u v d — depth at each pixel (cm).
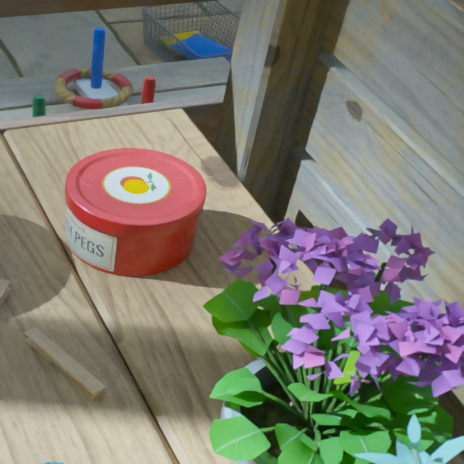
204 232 74.1
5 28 246.1
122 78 151.5
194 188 68.6
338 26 82.9
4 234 71.0
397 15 74.9
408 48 74.6
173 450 58.0
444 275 77.3
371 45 79.1
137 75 159.9
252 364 53.2
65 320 64.8
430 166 75.6
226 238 73.8
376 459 41.5
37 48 240.1
